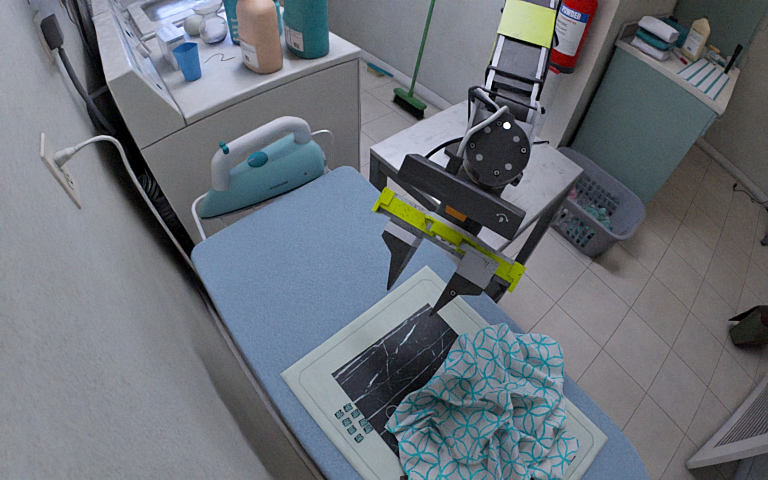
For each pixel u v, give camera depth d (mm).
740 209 2044
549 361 505
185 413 423
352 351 533
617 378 1350
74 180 453
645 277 1661
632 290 1613
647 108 1421
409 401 474
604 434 457
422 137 882
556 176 829
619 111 1554
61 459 144
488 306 587
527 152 319
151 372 399
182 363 566
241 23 813
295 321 558
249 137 627
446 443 447
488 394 471
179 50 853
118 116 1647
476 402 467
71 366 223
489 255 392
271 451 767
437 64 2182
